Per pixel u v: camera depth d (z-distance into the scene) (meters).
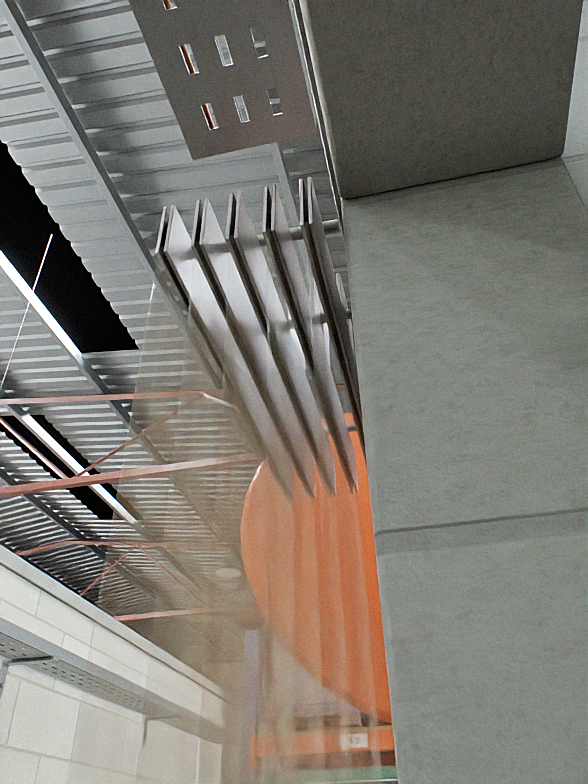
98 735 2.454
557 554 0.209
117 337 6.787
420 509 0.229
